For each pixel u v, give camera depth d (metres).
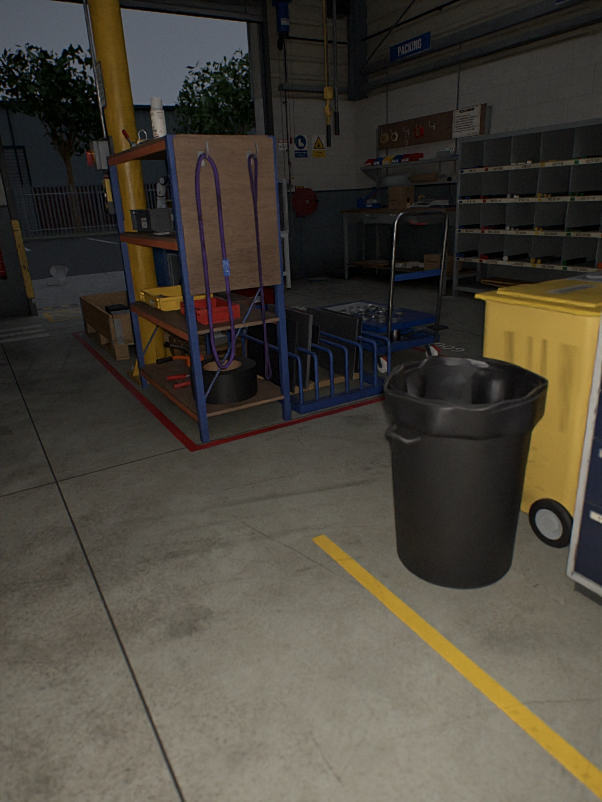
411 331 3.587
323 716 1.241
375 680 1.326
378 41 6.959
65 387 3.619
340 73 7.353
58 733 1.233
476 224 5.785
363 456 2.459
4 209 5.830
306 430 2.763
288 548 1.841
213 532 1.952
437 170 6.546
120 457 2.571
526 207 5.307
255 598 1.618
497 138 5.298
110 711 1.280
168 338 4.334
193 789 1.101
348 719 1.231
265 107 6.874
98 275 9.467
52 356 4.399
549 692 1.271
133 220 3.166
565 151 4.926
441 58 6.187
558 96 5.114
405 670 1.349
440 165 6.249
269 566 1.756
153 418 3.019
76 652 1.455
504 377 1.687
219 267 2.473
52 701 1.314
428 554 1.605
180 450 2.611
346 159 7.709
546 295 1.688
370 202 7.391
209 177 2.344
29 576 1.767
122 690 1.334
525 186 5.225
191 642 1.469
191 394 2.930
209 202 2.373
